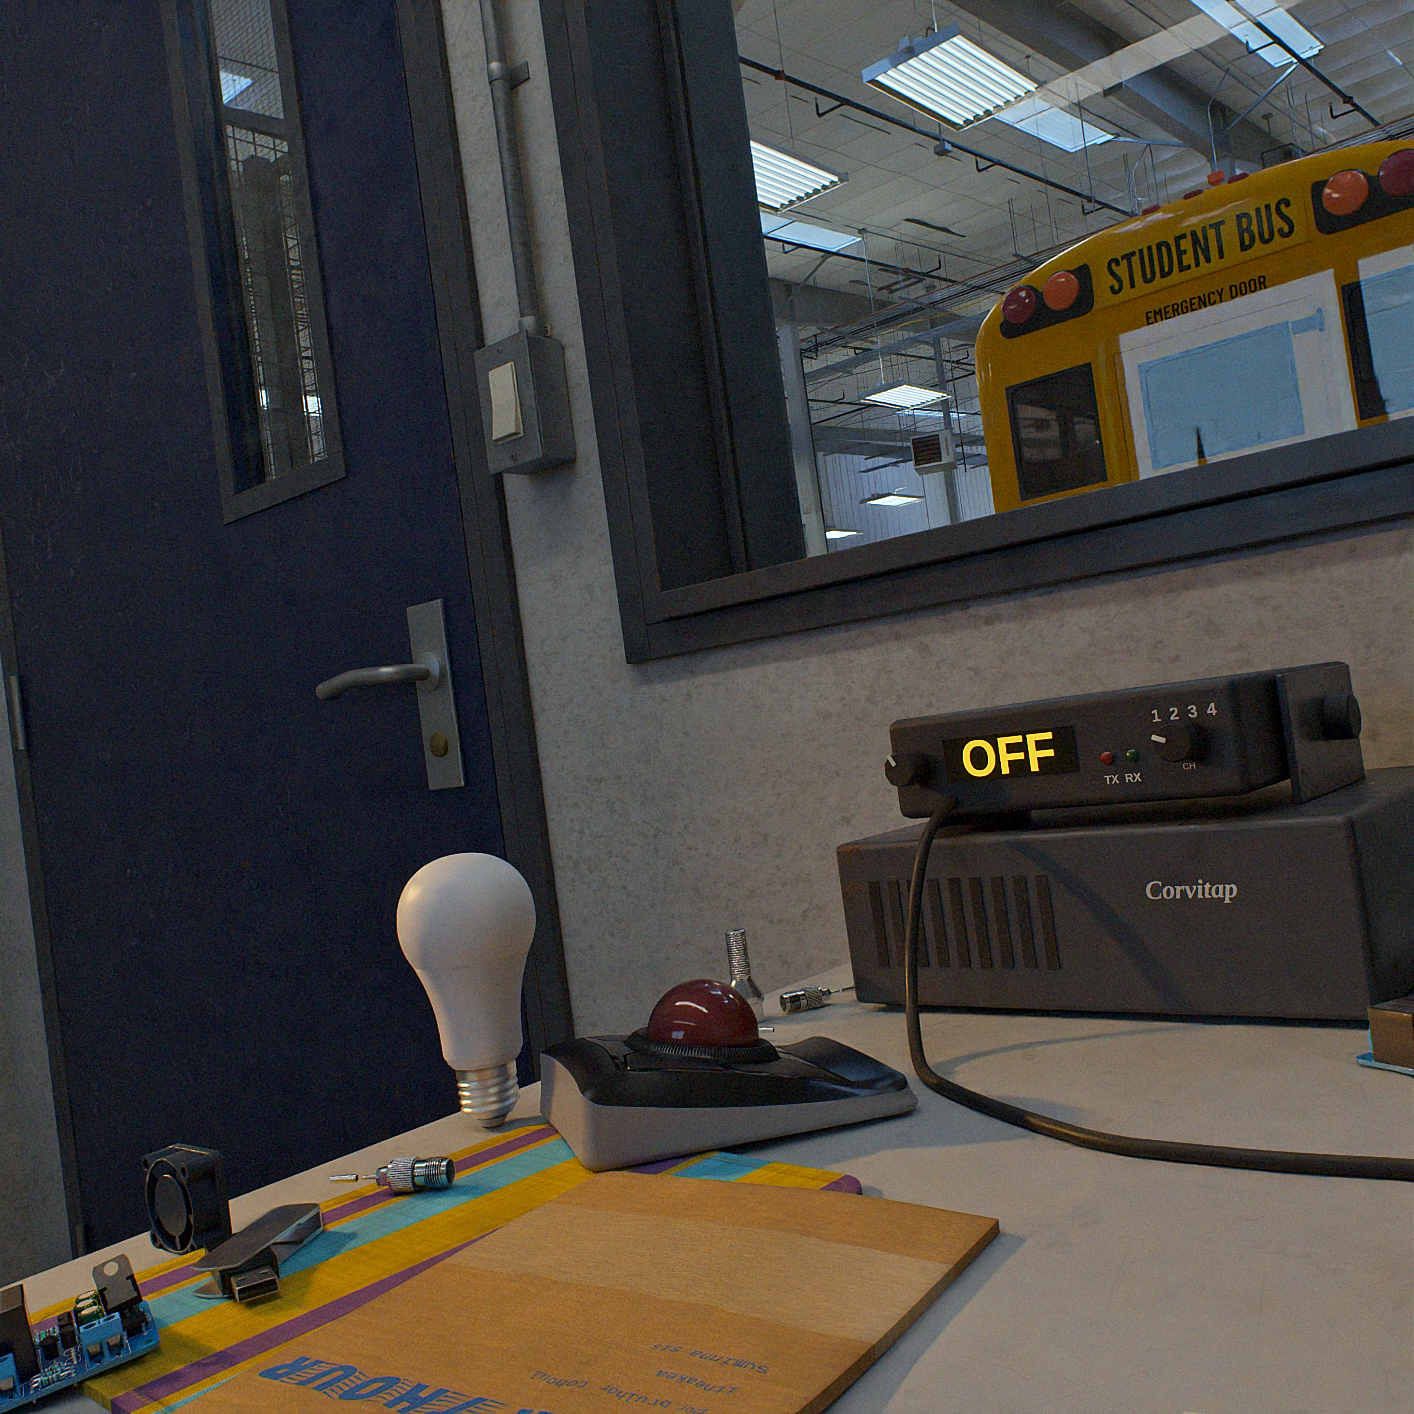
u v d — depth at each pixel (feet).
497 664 4.200
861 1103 1.657
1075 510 2.882
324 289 4.672
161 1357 1.214
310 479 4.780
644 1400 0.989
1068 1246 1.222
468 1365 1.083
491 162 4.122
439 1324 1.171
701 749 3.723
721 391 3.983
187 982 5.622
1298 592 2.671
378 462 4.537
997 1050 1.937
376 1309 1.223
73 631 6.092
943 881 2.183
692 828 3.764
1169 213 19.834
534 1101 1.999
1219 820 1.903
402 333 4.408
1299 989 1.829
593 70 3.776
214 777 5.370
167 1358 1.210
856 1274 1.179
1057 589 3.004
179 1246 1.528
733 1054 1.699
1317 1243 1.159
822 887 3.483
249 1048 5.332
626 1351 1.075
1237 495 2.665
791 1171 1.492
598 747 3.986
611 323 3.785
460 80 4.190
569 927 4.120
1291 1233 1.186
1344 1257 1.125
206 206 5.189
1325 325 18.491
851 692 3.384
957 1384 1.000
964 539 3.060
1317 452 2.557
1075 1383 0.979
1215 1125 1.494
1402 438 2.461
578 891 4.083
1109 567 2.881
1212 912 1.900
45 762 6.371
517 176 3.971
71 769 6.197
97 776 6.032
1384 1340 0.982
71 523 6.035
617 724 3.929
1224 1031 1.877
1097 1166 1.415
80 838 6.183
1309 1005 1.822
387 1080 4.737
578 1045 1.792
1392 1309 1.026
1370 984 1.772
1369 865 1.811
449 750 4.360
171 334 5.362
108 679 5.902
